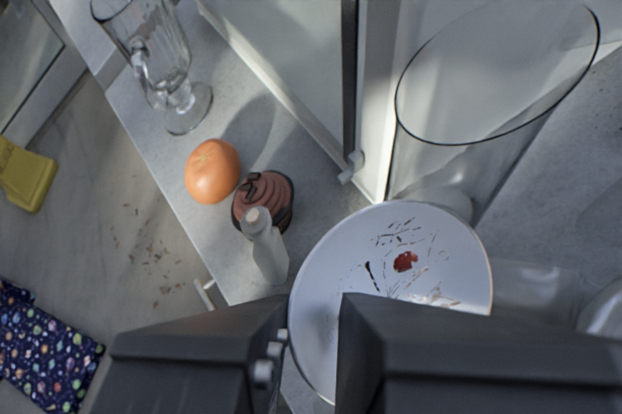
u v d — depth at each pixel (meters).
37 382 1.625
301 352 0.119
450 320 0.054
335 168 0.325
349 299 0.094
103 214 1.602
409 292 0.126
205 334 0.054
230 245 0.374
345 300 0.104
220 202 0.386
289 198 0.308
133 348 0.057
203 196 0.363
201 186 0.354
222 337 0.052
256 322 0.063
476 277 0.114
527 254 0.248
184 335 0.055
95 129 1.693
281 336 0.090
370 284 0.127
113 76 0.538
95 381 1.519
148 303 1.409
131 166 1.539
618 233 0.226
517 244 0.251
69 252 1.701
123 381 0.056
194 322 0.068
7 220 2.022
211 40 0.416
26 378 1.671
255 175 0.298
